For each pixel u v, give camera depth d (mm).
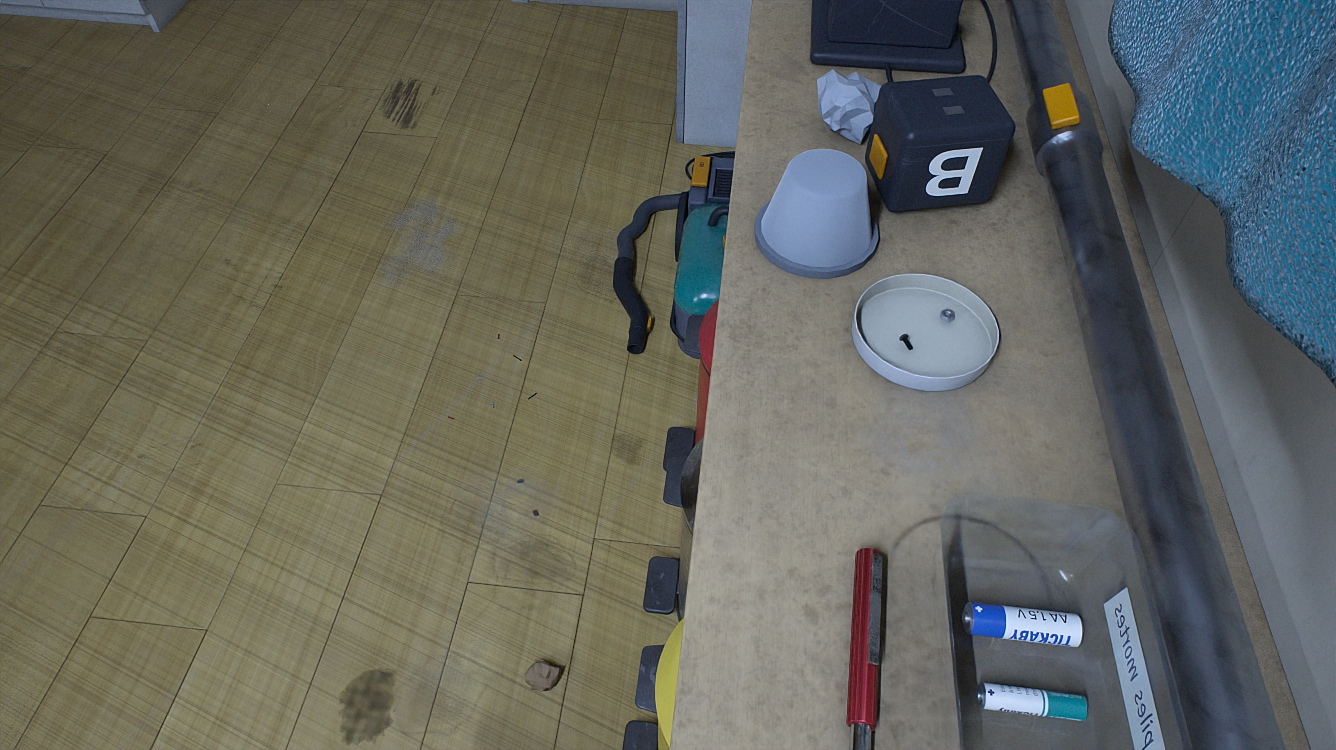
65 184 2075
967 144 544
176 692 1331
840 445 471
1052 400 491
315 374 1719
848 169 535
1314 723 379
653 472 1578
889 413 485
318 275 1891
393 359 1743
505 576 1450
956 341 516
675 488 1144
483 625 1398
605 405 1673
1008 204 595
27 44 2449
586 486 1559
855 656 388
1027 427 479
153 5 2459
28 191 2058
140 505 1533
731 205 594
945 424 480
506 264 1913
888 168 568
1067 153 576
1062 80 626
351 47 2453
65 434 1627
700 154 2159
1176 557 394
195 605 1418
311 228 1985
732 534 437
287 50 2441
